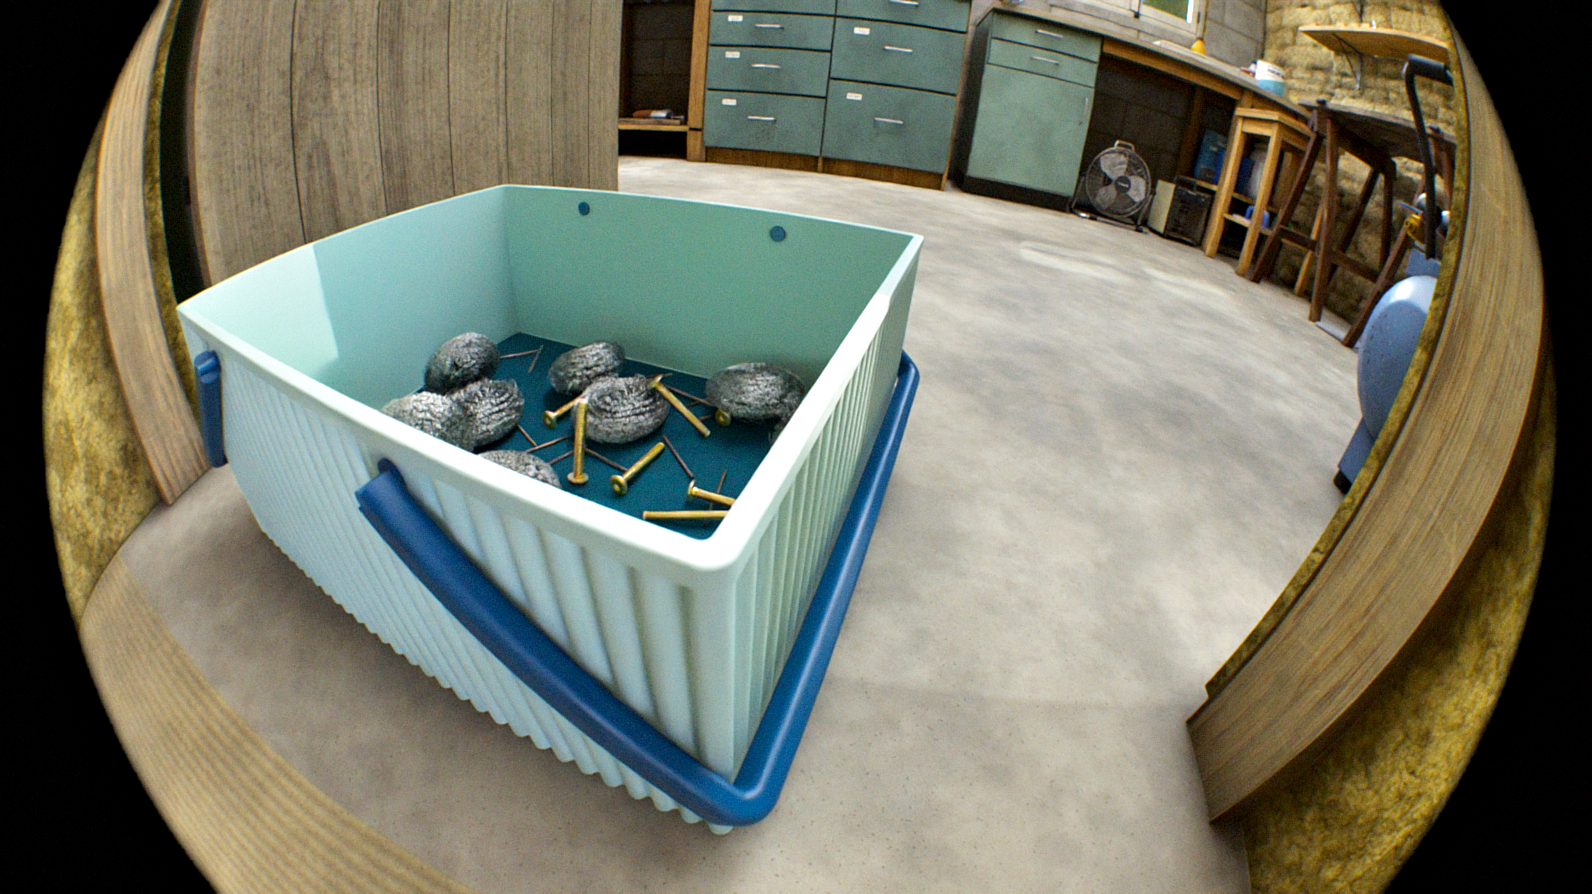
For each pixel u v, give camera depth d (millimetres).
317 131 405
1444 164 635
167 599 224
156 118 198
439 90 572
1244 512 471
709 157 2369
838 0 1907
